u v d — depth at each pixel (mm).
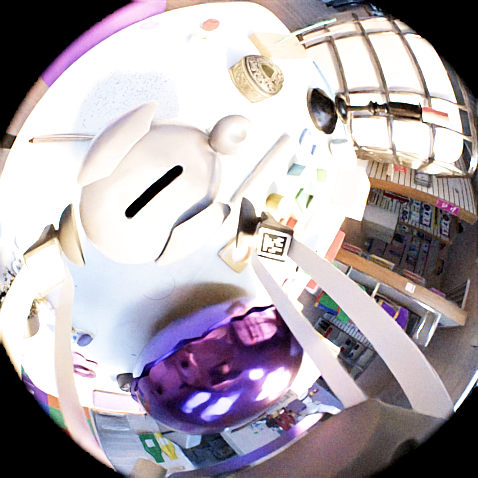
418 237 2759
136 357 198
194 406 82
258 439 1011
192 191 80
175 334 136
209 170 85
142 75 76
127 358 185
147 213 67
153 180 63
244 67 110
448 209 832
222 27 69
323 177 313
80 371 102
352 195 350
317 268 70
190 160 73
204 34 62
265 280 56
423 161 415
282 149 223
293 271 406
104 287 143
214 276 253
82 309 120
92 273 128
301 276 450
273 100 191
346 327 3179
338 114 214
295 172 237
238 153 76
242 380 108
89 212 50
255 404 105
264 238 88
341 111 208
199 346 123
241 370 114
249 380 110
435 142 198
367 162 1873
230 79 139
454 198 700
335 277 59
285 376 136
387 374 1743
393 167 1357
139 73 71
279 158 223
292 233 81
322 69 415
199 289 243
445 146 170
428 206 1790
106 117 80
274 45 113
